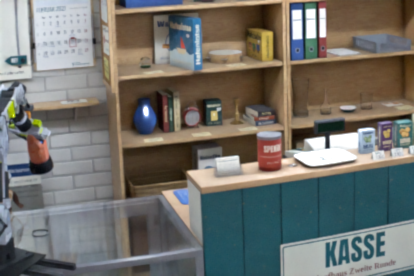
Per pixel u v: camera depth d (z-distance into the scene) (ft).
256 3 14.205
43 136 9.162
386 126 9.852
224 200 8.770
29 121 9.063
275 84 15.005
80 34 14.156
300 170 9.191
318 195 9.217
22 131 9.114
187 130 14.592
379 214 9.577
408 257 9.830
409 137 9.980
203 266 8.782
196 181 8.855
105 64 13.999
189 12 14.849
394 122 10.004
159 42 14.581
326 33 14.871
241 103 15.491
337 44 16.105
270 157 9.140
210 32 15.058
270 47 14.687
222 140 15.445
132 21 14.460
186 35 13.938
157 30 14.536
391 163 9.531
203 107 15.061
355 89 16.403
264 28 15.354
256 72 15.522
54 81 14.129
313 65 15.965
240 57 14.729
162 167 15.055
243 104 15.510
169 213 9.941
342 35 16.120
